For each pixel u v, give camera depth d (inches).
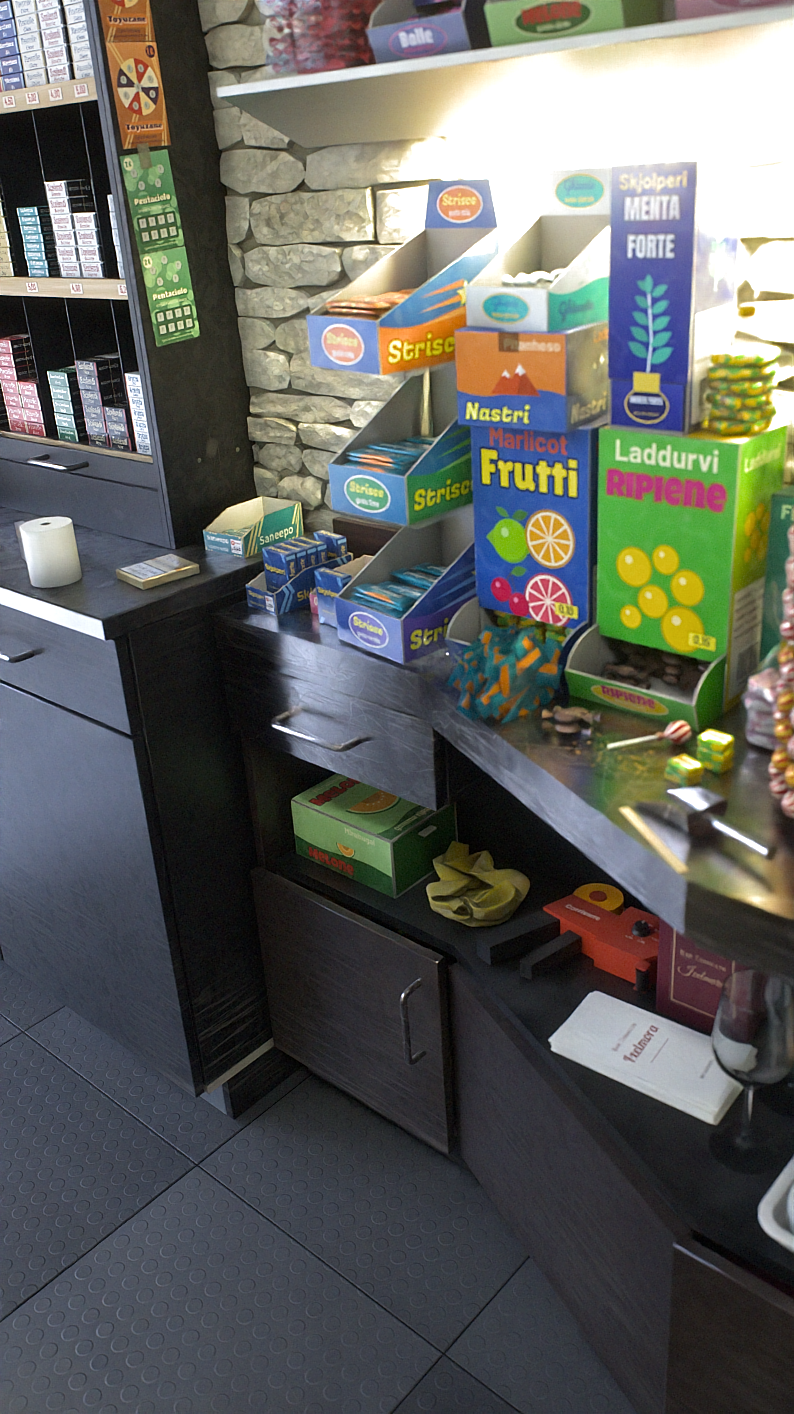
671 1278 44.26
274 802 67.89
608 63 39.79
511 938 58.61
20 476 75.98
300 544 61.97
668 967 53.38
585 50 39.21
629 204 42.15
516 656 47.29
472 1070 60.49
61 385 72.68
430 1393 56.96
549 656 48.57
